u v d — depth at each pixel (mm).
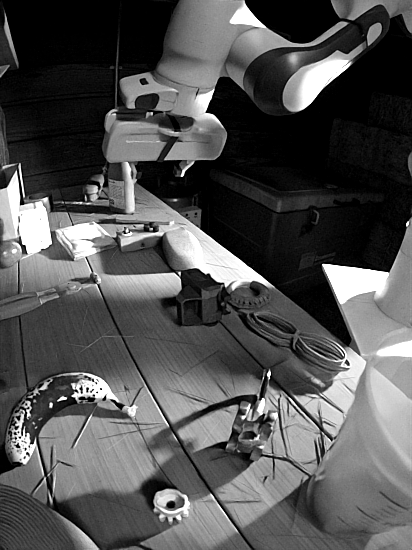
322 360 374
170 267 581
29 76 1097
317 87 309
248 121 1919
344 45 275
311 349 415
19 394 302
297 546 194
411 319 566
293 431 303
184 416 313
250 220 1544
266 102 321
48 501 206
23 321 408
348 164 2262
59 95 1243
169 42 291
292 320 469
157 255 612
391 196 1956
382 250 2149
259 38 294
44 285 491
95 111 1392
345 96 2234
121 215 748
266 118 1976
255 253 1576
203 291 410
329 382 364
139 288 510
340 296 656
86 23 1081
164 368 369
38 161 1367
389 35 2067
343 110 2311
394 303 589
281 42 285
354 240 1880
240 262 613
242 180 1533
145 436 286
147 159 445
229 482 250
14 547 104
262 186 1461
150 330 425
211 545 195
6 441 226
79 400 293
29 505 131
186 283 452
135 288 509
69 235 620
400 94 2320
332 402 336
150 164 1738
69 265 554
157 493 211
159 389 341
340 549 186
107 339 400
